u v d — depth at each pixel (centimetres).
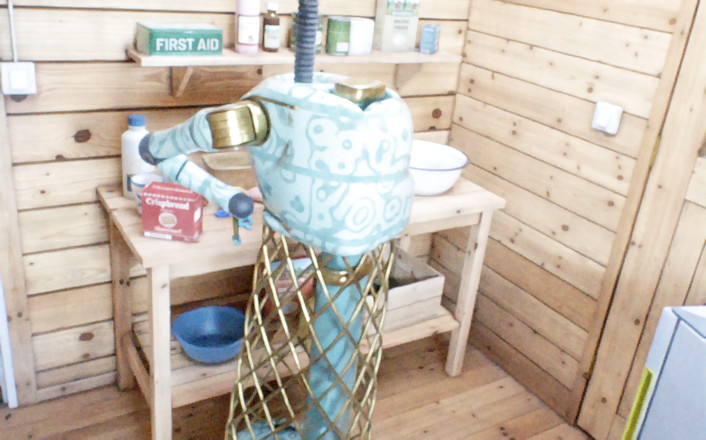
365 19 215.6
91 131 189.0
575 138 210.3
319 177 122.2
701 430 122.0
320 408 142.0
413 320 232.3
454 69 250.7
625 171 196.4
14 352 201.3
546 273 228.3
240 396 154.5
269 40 196.9
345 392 151.7
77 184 192.8
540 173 224.7
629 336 203.3
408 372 246.3
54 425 203.6
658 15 181.2
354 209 121.6
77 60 181.1
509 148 235.5
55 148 185.6
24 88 172.5
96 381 220.0
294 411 220.2
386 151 121.4
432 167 234.3
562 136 214.6
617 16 191.9
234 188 139.3
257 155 130.2
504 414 229.4
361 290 133.6
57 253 197.6
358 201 121.6
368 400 164.3
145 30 174.3
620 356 207.1
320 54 204.3
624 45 191.2
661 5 180.0
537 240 229.8
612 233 203.2
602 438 217.4
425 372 247.3
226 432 166.6
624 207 197.6
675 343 128.9
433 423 221.5
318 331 142.9
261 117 124.4
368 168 121.1
